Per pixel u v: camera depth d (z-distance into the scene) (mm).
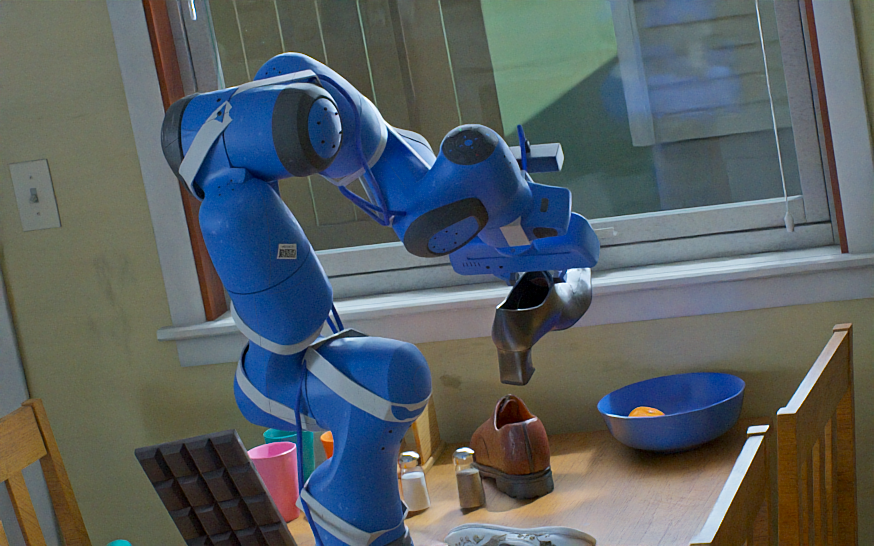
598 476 3600
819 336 3723
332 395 2911
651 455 3656
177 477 3247
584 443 3779
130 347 4067
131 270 4032
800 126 3723
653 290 3772
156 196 3974
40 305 4096
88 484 4152
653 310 3779
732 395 3712
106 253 4037
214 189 2821
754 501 3011
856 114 3614
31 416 3938
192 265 3992
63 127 4005
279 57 2917
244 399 2981
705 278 3724
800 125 3723
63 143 4012
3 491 4204
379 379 2884
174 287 4004
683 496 3439
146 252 4016
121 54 3931
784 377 3754
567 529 3150
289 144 2775
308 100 2785
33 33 3979
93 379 4101
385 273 3971
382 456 2939
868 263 3646
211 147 2821
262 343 2881
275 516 3277
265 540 3315
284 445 3685
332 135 2801
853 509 3561
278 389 2935
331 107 2811
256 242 2795
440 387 3923
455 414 3927
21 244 4079
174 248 3988
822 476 3363
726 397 3727
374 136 2984
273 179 2836
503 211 3184
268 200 2802
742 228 3788
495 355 3883
